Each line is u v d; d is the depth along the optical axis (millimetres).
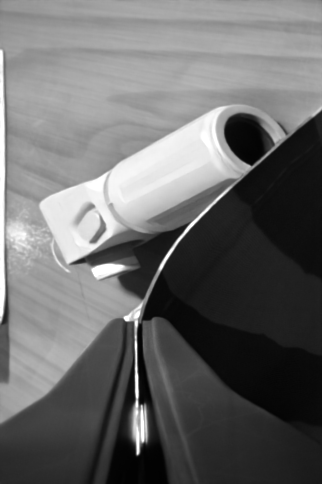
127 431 78
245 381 127
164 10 279
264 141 249
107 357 85
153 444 80
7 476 57
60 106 336
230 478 57
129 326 99
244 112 242
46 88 341
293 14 239
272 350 135
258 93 256
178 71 280
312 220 139
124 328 97
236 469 58
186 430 66
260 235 123
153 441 79
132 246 302
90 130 324
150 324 100
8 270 396
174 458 61
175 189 248
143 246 314
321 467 59
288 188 121
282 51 245
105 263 297
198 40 270
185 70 278
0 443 63
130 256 300
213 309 120
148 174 254
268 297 134
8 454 61
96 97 317
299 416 135
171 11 276
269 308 135
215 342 122
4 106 366
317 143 118
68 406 71
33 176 362
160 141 258
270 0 244
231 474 58
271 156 111
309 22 235
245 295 127
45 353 386
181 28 275
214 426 67
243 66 258
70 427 67
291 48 242
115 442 66
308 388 141
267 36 248
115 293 334
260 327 132
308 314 146
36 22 336
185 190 247
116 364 83
